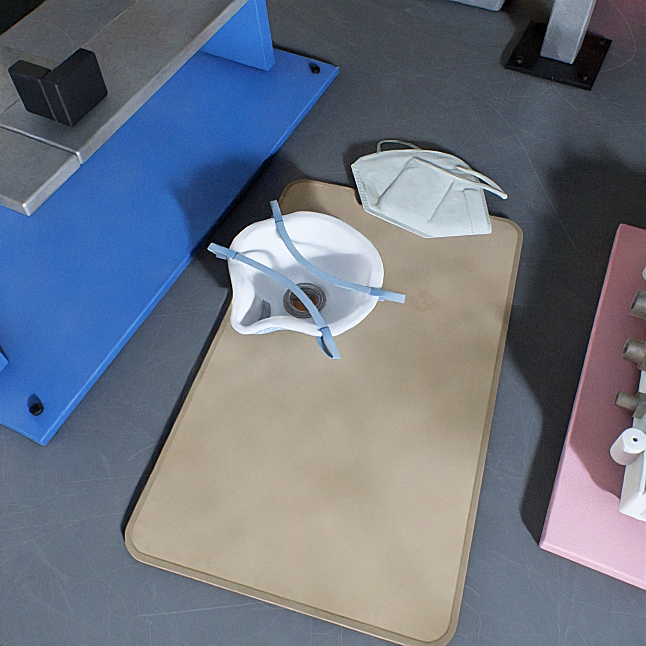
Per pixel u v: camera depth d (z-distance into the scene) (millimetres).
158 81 426
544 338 560
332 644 429
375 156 677
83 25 838
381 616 434
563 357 549
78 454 507
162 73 426
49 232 624
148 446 510
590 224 633
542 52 771
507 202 651
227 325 568
